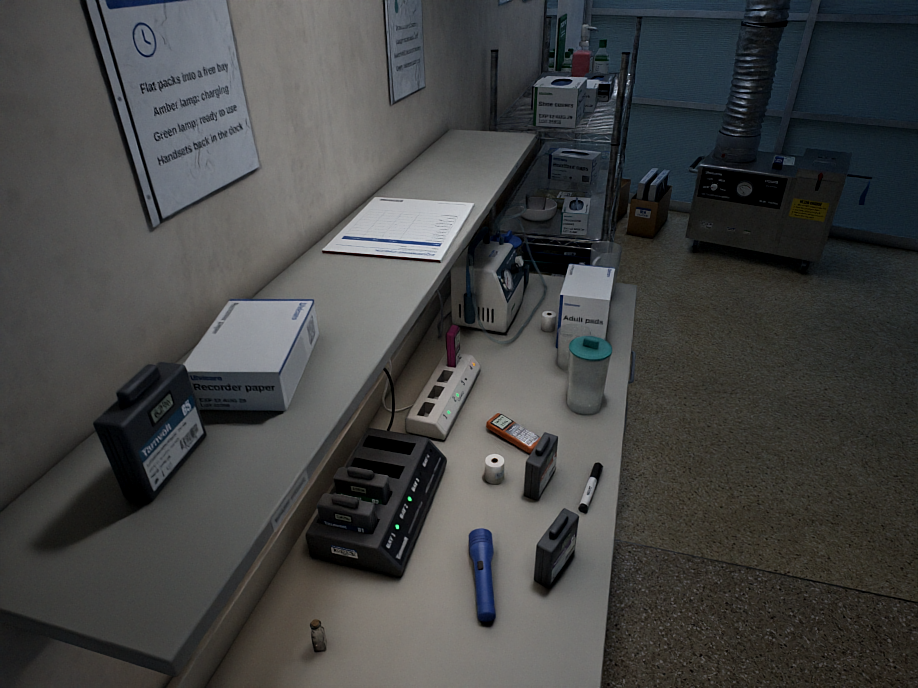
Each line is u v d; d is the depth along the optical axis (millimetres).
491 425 1410
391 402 1533
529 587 1083
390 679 951
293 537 1161
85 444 674
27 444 617
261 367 693
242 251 920
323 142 1111
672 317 3613
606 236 2289
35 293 603
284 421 700
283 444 667
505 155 1578
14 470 607
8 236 569
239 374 689
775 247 4049
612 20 4637
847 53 4005
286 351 720
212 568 535
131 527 575
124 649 475
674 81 4612
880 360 3203
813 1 3965
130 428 559
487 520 1211
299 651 992
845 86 4090
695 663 1875
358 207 1280
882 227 4356
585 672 954
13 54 551
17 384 597
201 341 742
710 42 4374
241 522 577
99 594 515
